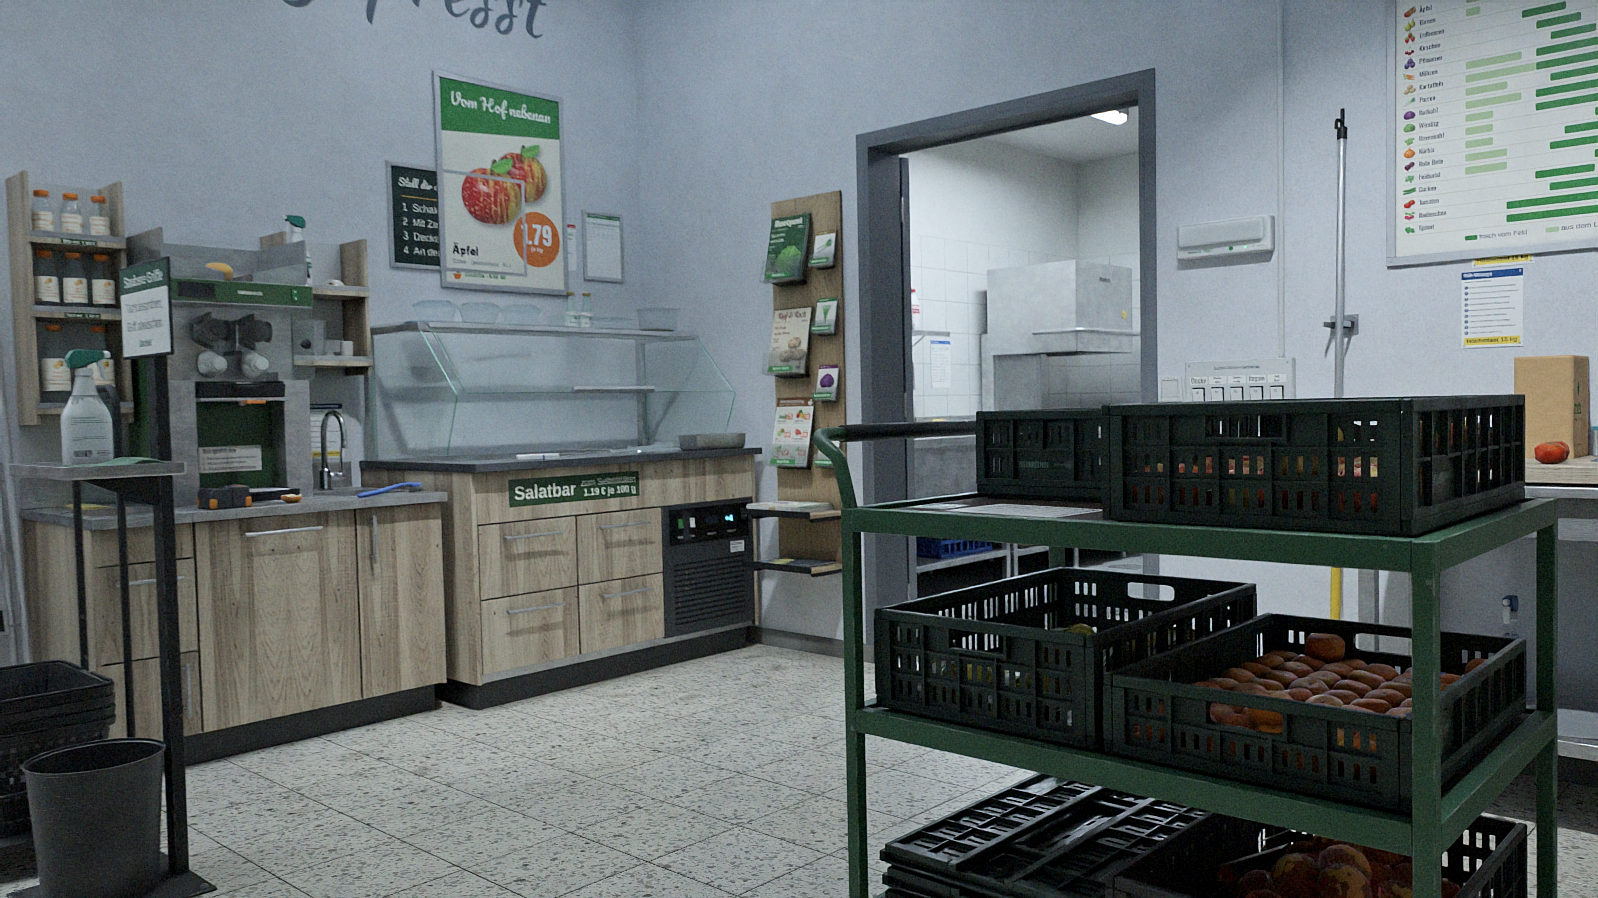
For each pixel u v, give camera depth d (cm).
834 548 488.8
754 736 376.9
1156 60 386.2
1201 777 154.5
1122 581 227.6
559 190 530.1
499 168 507.0
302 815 312.6
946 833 201.7
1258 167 365.4
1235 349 372.8
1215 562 380.4
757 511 486.6
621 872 269.0
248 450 400.9
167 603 269.7
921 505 201.9
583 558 444.8
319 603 383.8
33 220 367.5
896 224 483.5
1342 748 145.5
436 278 486.7
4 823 276.0
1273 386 361.7
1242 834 200.6
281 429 401.6
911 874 191.7
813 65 486.8
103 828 252.2
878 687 194.0
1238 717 162.3
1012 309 750.9
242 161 429.0
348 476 458.1
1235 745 154.7
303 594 379.9
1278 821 146.5
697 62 533.7
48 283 368.6
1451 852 190.9
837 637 492.3
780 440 500.7
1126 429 162.9
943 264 748.8
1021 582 225.3
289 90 441.3
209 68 420.3
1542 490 271.0
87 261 391.2
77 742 286.1
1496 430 170.7
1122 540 159.0
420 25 480.2
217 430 393.5
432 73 484.4
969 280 770.3
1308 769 148.5
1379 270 343.2
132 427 393.1
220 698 361.4
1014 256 809.7
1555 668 182.5
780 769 342.2
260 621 370.0
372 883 266.2
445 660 417.7
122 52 399.8
